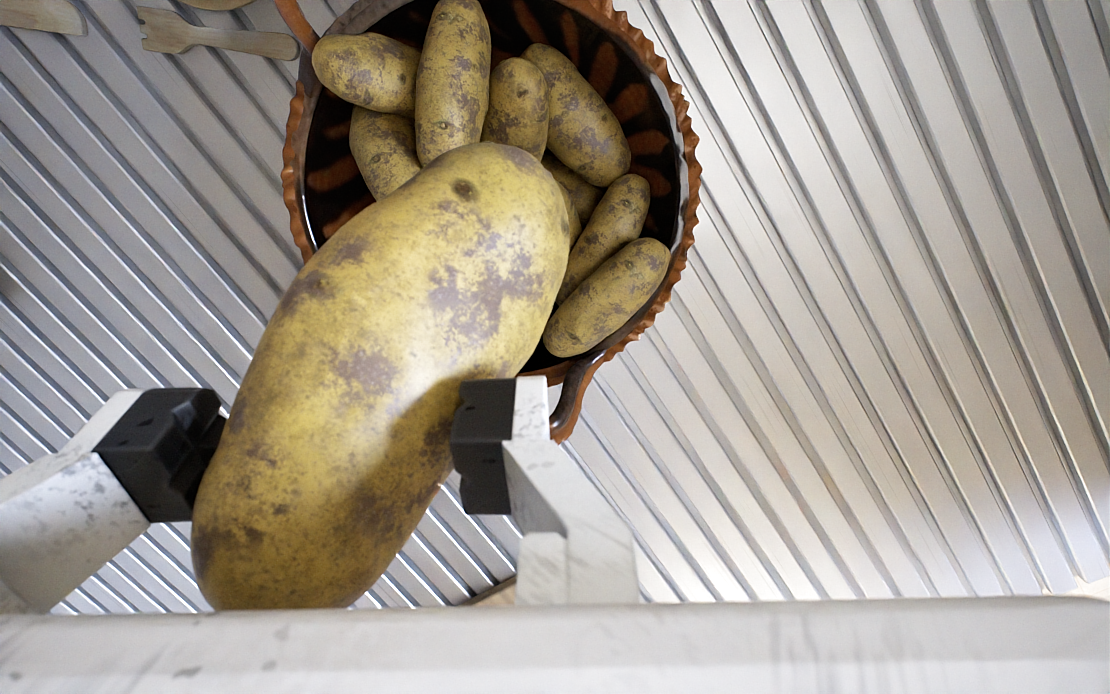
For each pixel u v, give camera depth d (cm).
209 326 51.2
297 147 34.8
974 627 5.1
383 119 33.5
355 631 5.3
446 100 30.4
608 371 50.9
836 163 44.7
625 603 5.6
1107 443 51.2
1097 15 39.9
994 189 44.8
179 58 44.4
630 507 56.0
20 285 50.7
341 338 9.1
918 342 49.7
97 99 44.6
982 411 50.4
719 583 58.9
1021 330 47.6
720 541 57.0
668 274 36.5
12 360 53.6
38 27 42.3
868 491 54.0
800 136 43.0
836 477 53.6
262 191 46.6
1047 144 42.4
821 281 46.9
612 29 31.6
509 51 37.3
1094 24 40.5
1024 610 5.2
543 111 33.2
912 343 48.5
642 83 33.9
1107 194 43.8
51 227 49.0
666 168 36.1
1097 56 40.2
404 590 62.5
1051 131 42.0
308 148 35.7
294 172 35.4
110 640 5.3
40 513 8.1
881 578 57.6
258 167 46.2
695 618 5.3
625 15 31.0
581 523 7.0
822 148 44.4
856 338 48.6
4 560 7.9
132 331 51.8
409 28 34.4
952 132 42.4
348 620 5.4
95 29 42.9
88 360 53.1
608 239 36.1
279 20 42.0
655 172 37.3
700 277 48.6
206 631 5.4
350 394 9.0
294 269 48.9
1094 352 47.9
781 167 45.0
